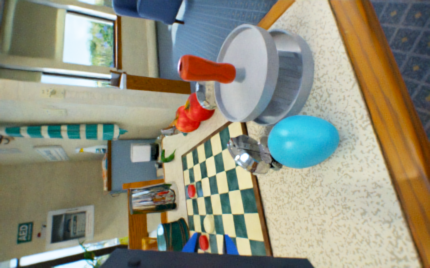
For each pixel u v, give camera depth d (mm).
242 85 293
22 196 2664
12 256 2478
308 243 268
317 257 257
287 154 228
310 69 260
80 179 2982
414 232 179
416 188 178
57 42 3435
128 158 2162
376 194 204
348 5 228
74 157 2781
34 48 3266
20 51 3173
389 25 834
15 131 1459
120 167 2106
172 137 765
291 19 296
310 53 265
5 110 1285
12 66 3046
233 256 111
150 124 1887
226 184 430
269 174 331
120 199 3130
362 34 215
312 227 264
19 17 3298
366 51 212
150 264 100
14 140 1832
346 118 229
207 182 505
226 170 431
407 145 183
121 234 3013
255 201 351
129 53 3848
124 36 3900
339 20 237
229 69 270
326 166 248
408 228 185
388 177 195
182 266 100
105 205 3026
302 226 277
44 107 1312
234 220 404
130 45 3902
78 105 1340
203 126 541
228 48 325
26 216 2628
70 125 1603
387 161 197
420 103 751
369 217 209
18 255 2502
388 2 838
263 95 245
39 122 1526
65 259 3963
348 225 226
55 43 3417
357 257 218
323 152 213
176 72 3125
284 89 296
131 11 2540
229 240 184
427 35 737
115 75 2572
